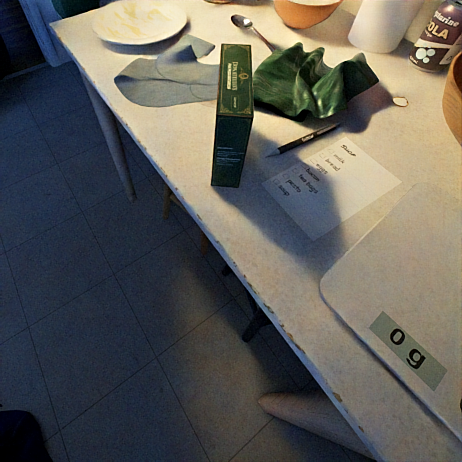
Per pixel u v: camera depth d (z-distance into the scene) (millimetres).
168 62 559
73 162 1375
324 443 787
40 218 1202
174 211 1213
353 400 260
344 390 264
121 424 815
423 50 518
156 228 1169
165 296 1015
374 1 527
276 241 350
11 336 948
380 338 272
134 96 508
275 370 885
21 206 1237
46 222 1191
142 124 470
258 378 874
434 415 253
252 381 869
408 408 256
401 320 281
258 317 760
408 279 304
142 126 467
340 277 306
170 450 783
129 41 586
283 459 769
